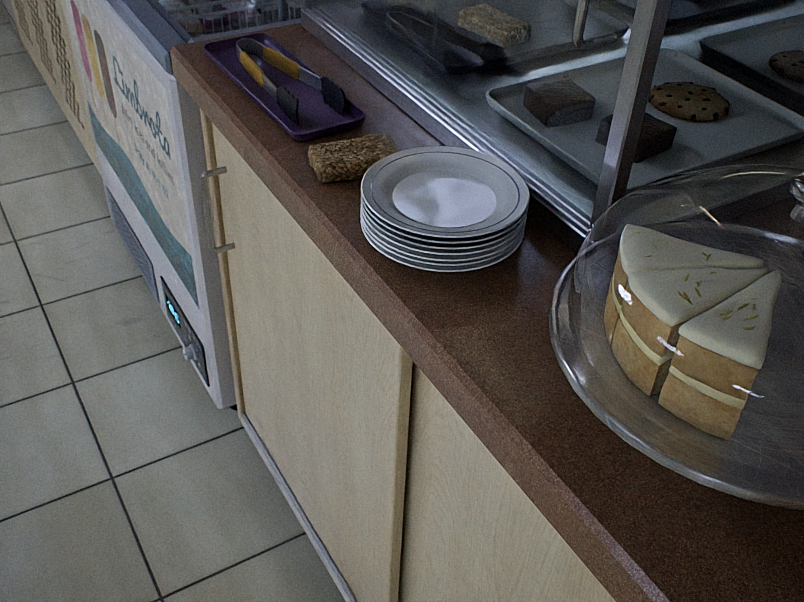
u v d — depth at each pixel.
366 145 0.958
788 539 0.604
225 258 1.429
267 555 1.574
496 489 0.869
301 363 1.240
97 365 1.935
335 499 1.300
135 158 1.678
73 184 2.502
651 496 0.628
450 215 0.820
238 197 1.263
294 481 1.490
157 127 1.432
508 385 0.711
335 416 1.176
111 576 1.529
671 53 1.148
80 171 2.558
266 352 1.392
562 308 0.651
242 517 1.635
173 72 1.220
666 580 0.575
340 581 1.398
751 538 0.603
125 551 1.569
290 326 1.232
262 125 1.035
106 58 1.628
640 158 0.930
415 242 0.789
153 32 1.294
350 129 1.035
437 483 0.999
